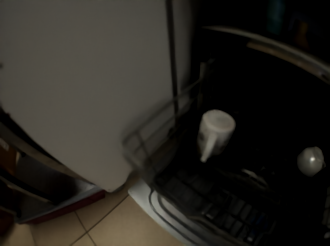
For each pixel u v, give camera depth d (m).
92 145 0.258
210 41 0.247
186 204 0.252
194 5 0.239
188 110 0.486
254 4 0.397
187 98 0.436
